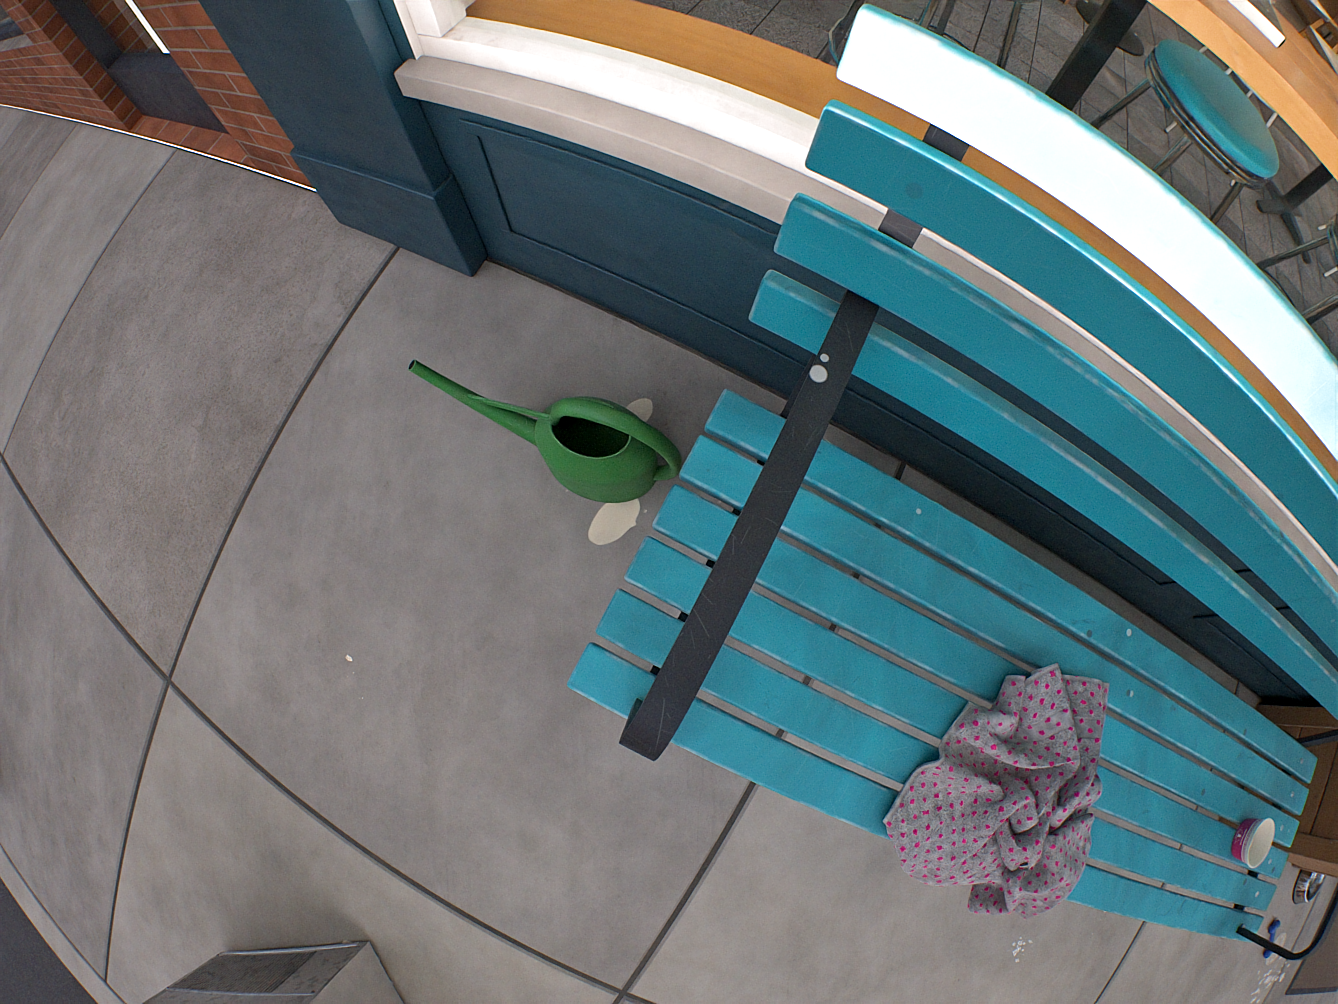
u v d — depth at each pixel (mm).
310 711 1031
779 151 610
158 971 858
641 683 632
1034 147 302
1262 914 874
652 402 1157
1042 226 346
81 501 1108
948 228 391
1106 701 630
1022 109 286
